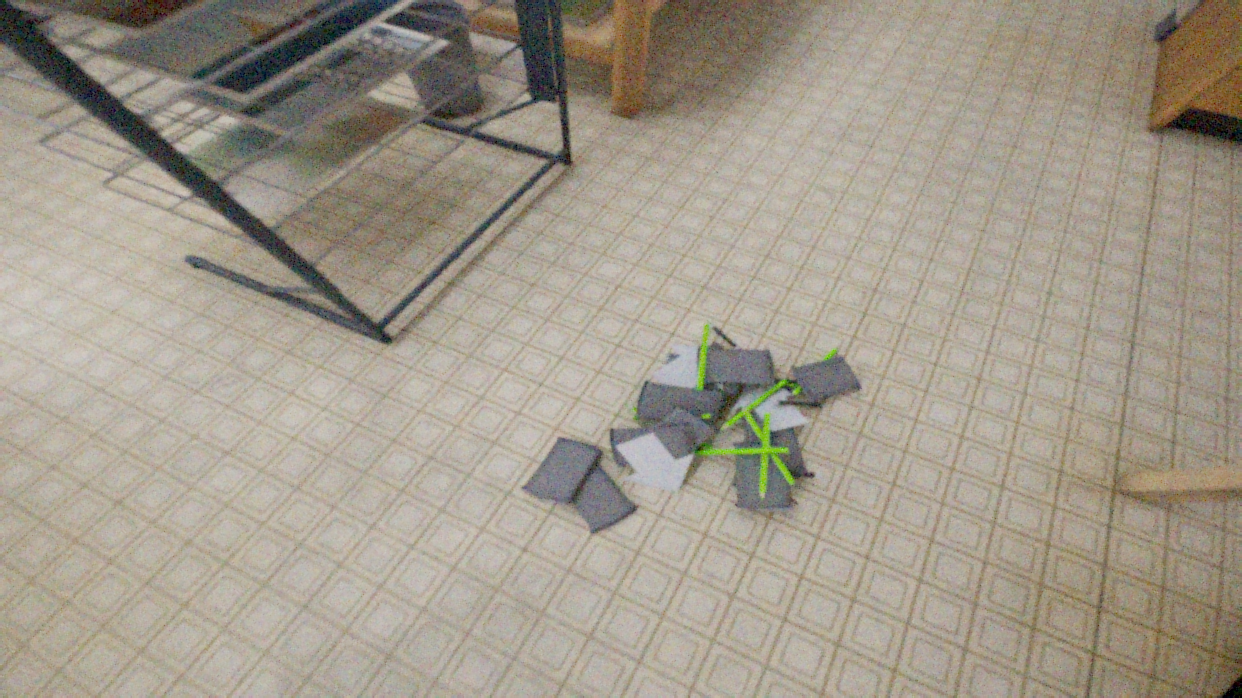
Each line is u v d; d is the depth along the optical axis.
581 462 0.822
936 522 0.801
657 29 1.558
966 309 1.012
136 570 0.767
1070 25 1.557
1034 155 1.250
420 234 1.119
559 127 1.312
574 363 0.950
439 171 1.226
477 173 1.222
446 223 1.136
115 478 0.840
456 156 1.254
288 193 0.839
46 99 1.378
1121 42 1.507
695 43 1.517
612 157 1.250
